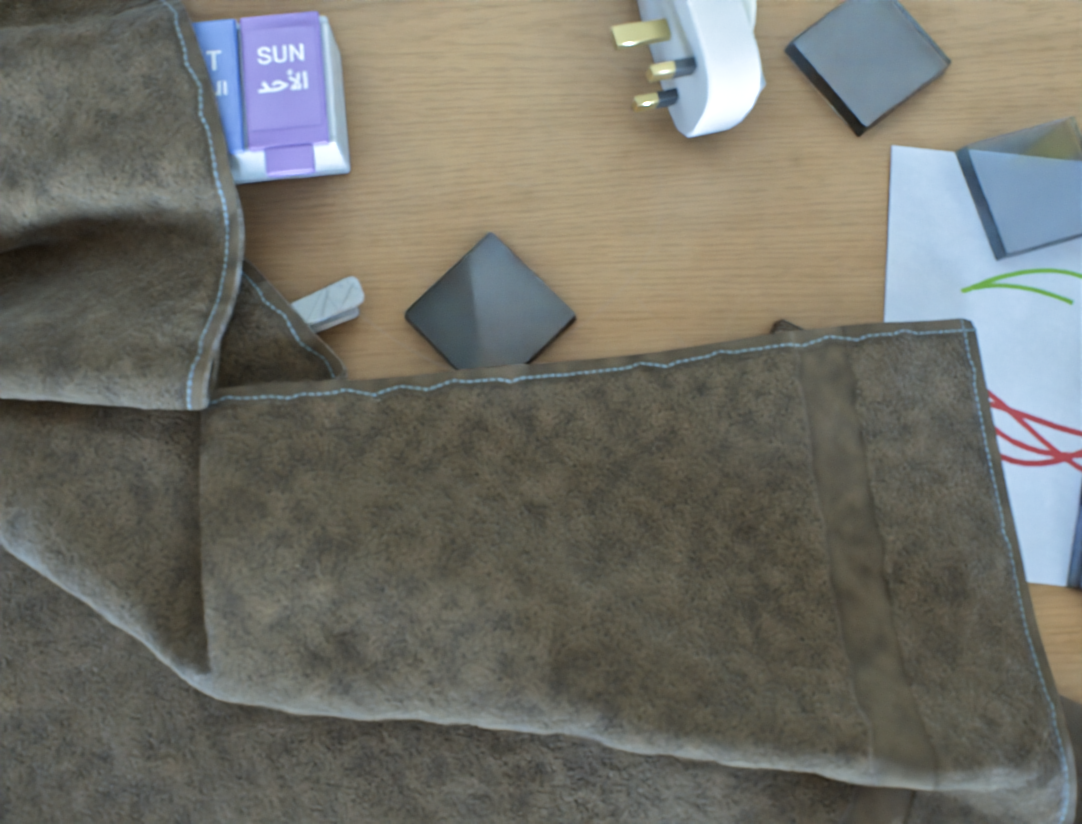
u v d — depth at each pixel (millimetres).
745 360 321
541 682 289
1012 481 326
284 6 352
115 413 310
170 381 295
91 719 304
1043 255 340
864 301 337
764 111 348
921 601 307
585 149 344
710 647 301
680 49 323
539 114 346
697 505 319
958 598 307
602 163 344
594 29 352
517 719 291
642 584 307
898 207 342
